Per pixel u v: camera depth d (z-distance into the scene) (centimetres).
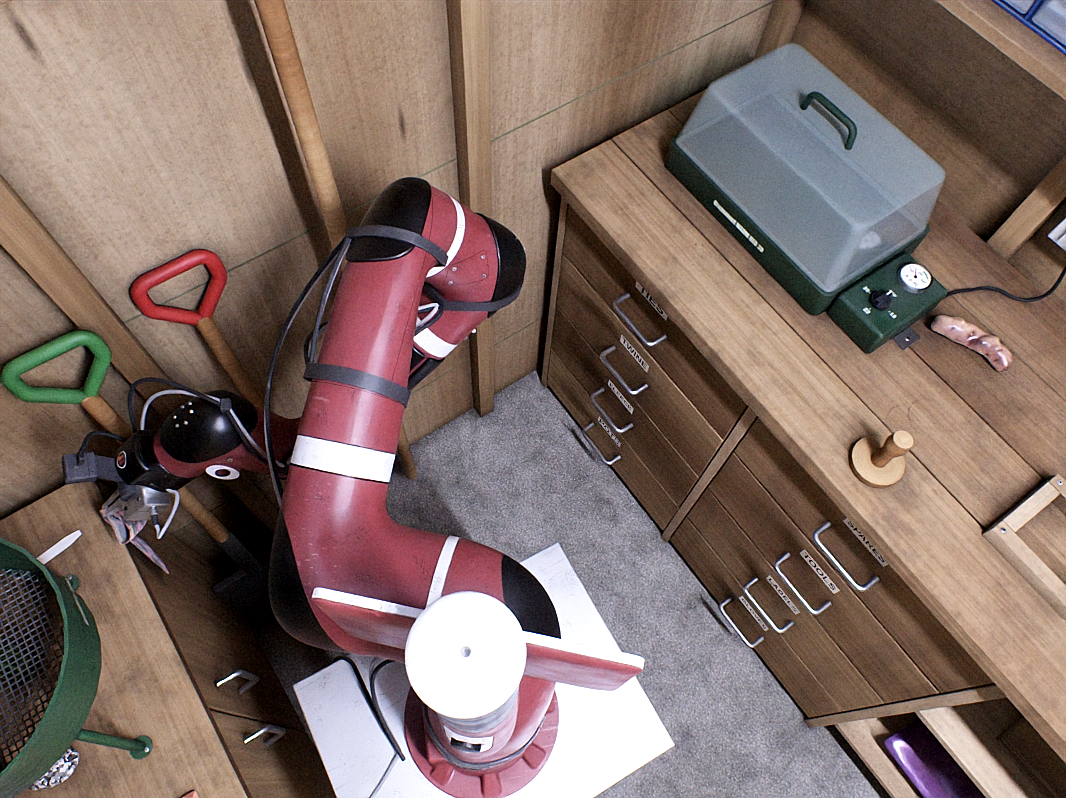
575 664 58.8
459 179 135.4
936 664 125.3
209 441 100.9
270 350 142.1
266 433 97.3
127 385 126.3
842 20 145.7
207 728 114.1
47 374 114.1
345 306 83.6
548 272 183.6
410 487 209.2
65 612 92.7
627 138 146.9
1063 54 97.0
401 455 181.8
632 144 146.3
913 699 137.6
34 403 117.1
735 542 167.0
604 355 166.2
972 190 141.1
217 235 112.9
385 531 80.8
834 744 184.9
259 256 121.4
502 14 112.6
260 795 117.2
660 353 150.9
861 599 134.7
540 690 81.9
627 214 139.0
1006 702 141.0
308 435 81.1
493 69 120.2
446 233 87.5
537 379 224.9
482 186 135.1
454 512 206.6
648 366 158.3
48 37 78.8
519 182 147.9
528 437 216.8
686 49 146.8
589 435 212.0
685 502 179.0
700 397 146.4
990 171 136.2
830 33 149.4
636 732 107.0
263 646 190.1
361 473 80.7
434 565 78.0
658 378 157.4
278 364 147.0
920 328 130.6
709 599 198.9
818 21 150.3
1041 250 135.8
